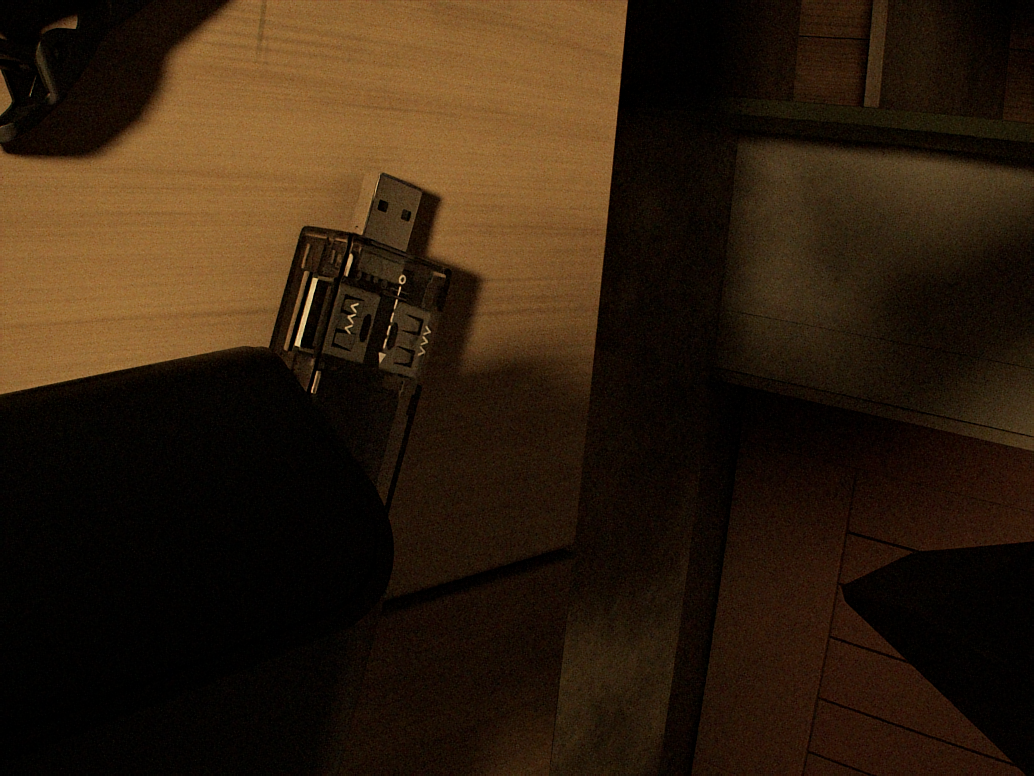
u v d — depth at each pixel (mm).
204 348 210
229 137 205
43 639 86
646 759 2181
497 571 289
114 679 87
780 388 1994
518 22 254
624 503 1948
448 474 265
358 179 229
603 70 279
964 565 103
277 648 97
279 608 99
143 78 189
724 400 2120
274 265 218
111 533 96
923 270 1810
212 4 196
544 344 282
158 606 94
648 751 2180
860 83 1827
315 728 106
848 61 1836
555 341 285
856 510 2047
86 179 185
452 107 244
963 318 1775
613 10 277
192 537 100
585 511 1869
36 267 182
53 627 87
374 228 223
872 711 2055
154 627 92
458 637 279
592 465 1859
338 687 106
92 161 186
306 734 106
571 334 289
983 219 1738
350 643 104
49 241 183
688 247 1946
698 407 2065
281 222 217
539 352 281
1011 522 1865
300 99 215
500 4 249
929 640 92
